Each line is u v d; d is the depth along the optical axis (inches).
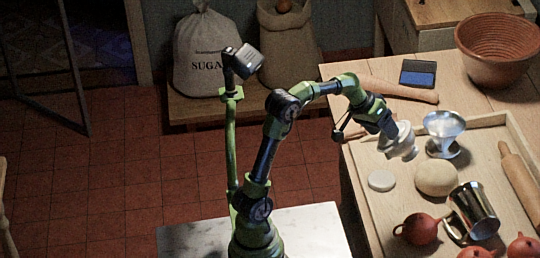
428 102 112.91
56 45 183.55
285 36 153.85
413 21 127.48
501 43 116.82
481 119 106.83
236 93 97.25
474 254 89.09
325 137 157.82
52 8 194.28
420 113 111.37
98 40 184.15
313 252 96.91
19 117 166.41
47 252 140.57
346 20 168.27
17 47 183.72
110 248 140.53
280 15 151.22
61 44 183.73
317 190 147.93
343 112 112.27
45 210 147.62
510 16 115.23
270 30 153.00
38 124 164.58
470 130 107.27
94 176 153.23
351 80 87.19
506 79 111.08
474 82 114.81
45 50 182.40
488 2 129.30
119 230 143.36
